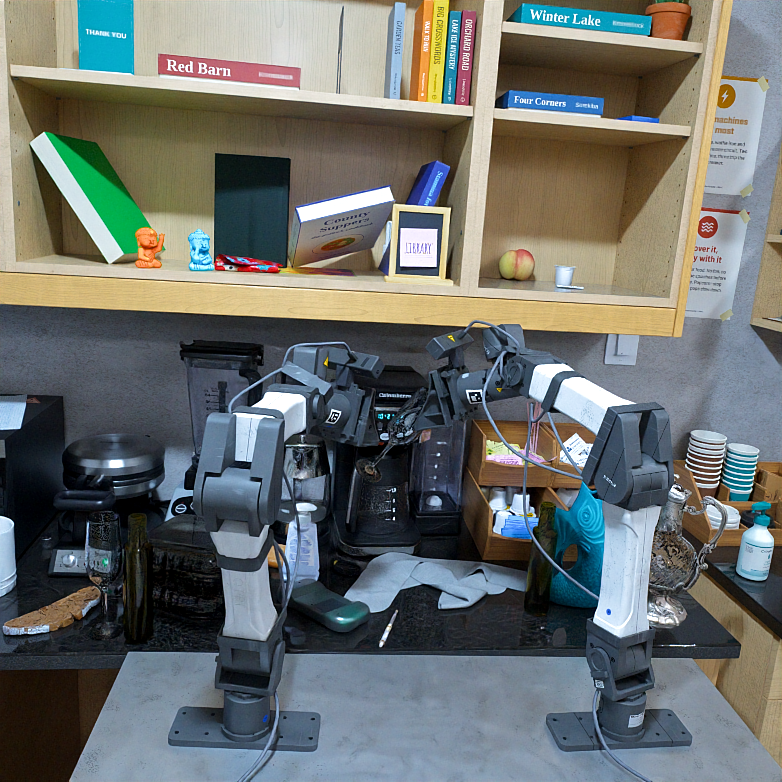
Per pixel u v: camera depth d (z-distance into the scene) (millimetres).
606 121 1526
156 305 1480
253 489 871
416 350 1899
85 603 1370
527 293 1577
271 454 879
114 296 1466
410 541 1680
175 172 1717
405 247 1541
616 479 1004
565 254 1881
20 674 1532
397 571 1600
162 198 1727
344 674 1181
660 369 1998
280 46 1684
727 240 1937
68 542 1530
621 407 1014
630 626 1040
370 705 1111
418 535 1714
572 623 1450
